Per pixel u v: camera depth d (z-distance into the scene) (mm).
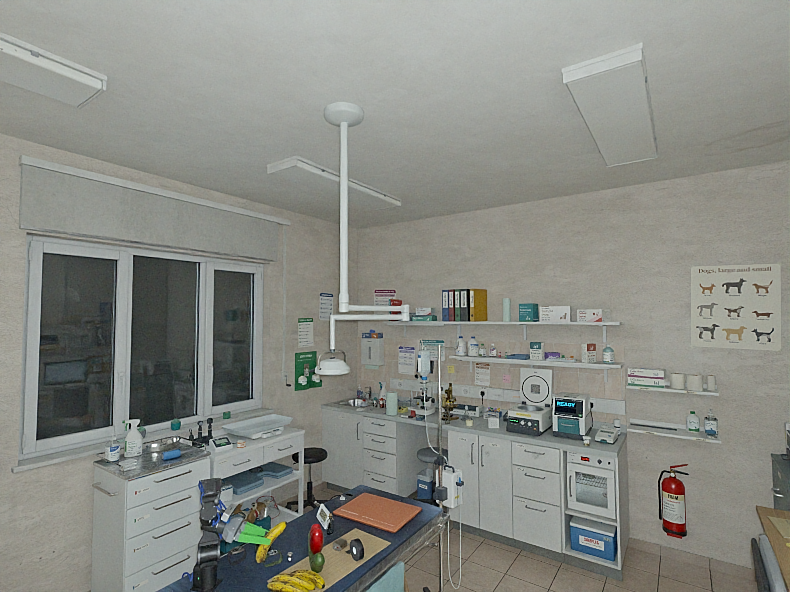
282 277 4079
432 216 4428
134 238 2933
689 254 3167
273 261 3926
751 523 2909
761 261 2929
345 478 4246
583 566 3027
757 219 2950
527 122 2294
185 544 2684
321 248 4535
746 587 2819
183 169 2999
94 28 1537
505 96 2022
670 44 1640
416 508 2308
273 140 2514
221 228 3493
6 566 2373
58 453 2640
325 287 4568
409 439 4100
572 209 3658
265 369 3950
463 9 1449
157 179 3127
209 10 1449
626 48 1655
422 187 3436
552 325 3719
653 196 3314
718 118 2256
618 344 3417
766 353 2897
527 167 2985
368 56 1708
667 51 1683
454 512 3546
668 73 1836
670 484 3052
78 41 1609
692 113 2199
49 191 2544
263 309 3999
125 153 2704
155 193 3051
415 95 2010
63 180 2604
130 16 1476
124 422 2759
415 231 4581
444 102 2077
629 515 3329
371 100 2055
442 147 2627
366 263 4958
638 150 2523
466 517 3482
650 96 2027
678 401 3173
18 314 2449
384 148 2640
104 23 1511
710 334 3076
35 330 2568
